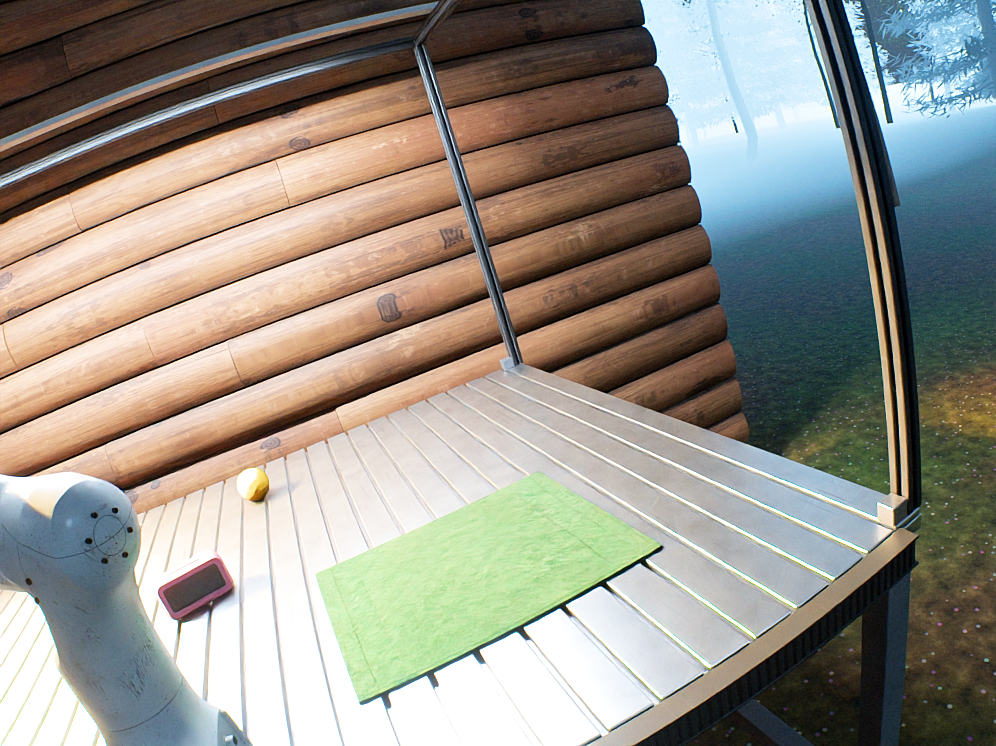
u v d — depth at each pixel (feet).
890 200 1.929
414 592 2.840
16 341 5.082
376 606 2.806
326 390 6.212
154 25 5.090
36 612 3.570
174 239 5.554
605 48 6.724
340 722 2.161
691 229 7.502
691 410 7.799
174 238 5.551
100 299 5.349
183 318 5.658
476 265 6.596
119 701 1.573
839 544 2.270
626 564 2.585
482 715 1.992
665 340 7.510
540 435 4.258
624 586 2.469
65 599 1.407
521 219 6.663
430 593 2.798
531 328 6.972
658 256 7.313
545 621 2.404
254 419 6.004
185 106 4.687
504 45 6.392
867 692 2.577
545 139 6.694
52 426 5.316
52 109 4.876
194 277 5.656
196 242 5.685
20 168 4.208
